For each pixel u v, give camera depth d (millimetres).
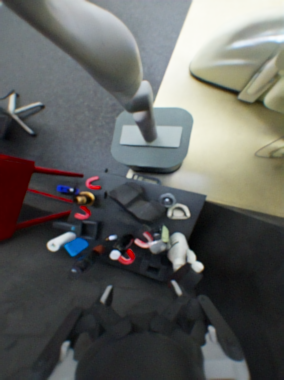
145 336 66
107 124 1044
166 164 667
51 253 437
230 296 268
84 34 118
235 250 306
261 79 653
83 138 1081
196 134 925
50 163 1137
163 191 401
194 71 880
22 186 416
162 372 51
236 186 880
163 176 966
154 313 110
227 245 341
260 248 244
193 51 929
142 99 360
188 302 121
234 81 805
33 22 82
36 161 1163
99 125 1056
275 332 173
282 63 464
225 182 892
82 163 1083
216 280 330
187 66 936
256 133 859
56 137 1127
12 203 407
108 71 161
